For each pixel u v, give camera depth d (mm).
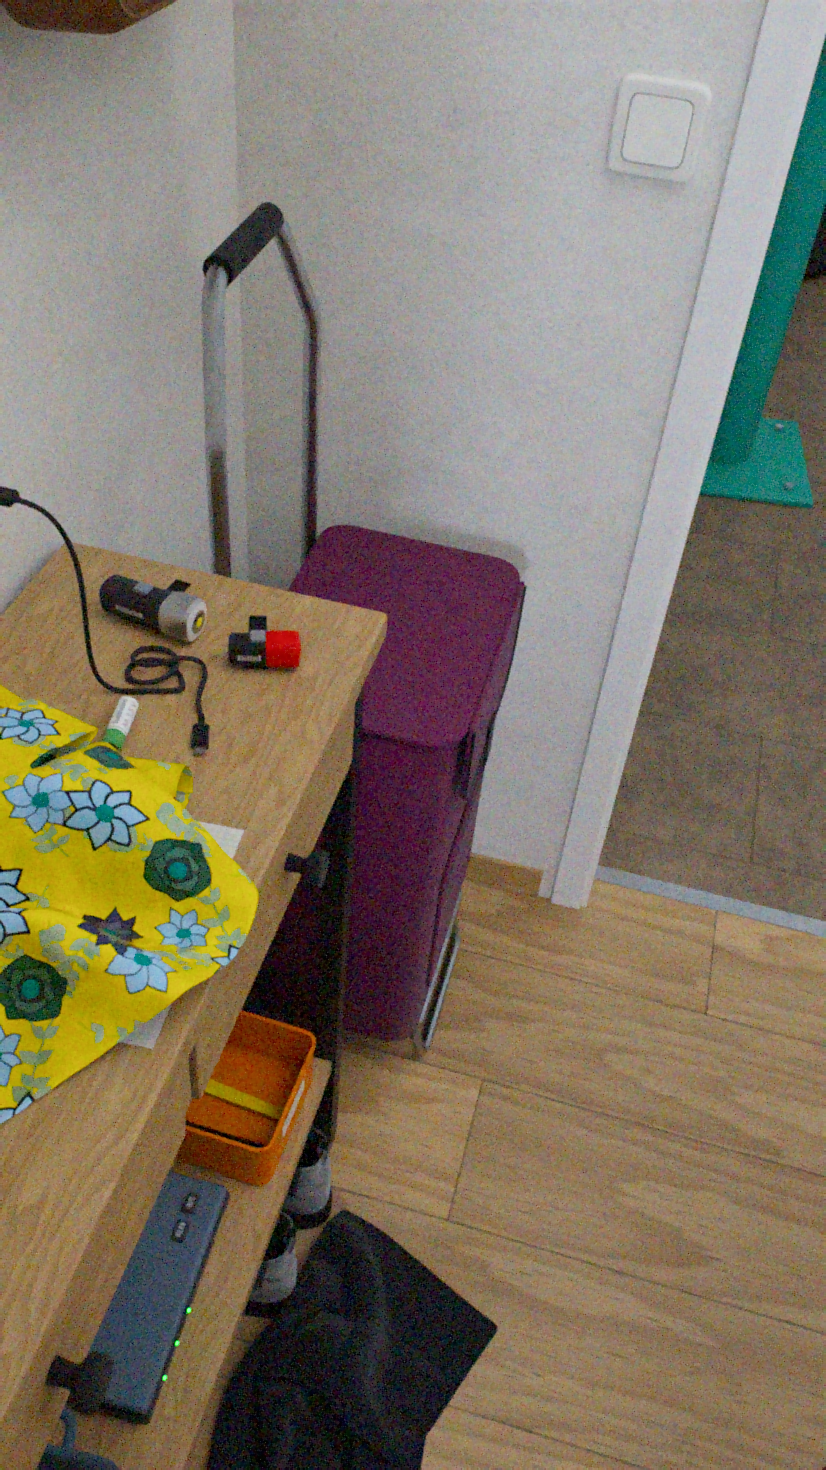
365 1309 1330
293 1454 1264
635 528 1382
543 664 1541
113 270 1029
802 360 3194
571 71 1103
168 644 936
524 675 1560
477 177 1182
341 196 1228
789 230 2419
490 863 1797
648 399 1281
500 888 1828
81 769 729
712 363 1230
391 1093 1573
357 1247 1387
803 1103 1609
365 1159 1506
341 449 1414
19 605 956
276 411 1404
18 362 915
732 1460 1297
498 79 1123
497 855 1794
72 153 924
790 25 1032
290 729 878
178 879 729
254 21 1145
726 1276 1437
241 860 786
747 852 1924
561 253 1208
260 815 815
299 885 1345
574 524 1399
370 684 1207
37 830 718
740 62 1066
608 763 1609
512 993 1697
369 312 1298
